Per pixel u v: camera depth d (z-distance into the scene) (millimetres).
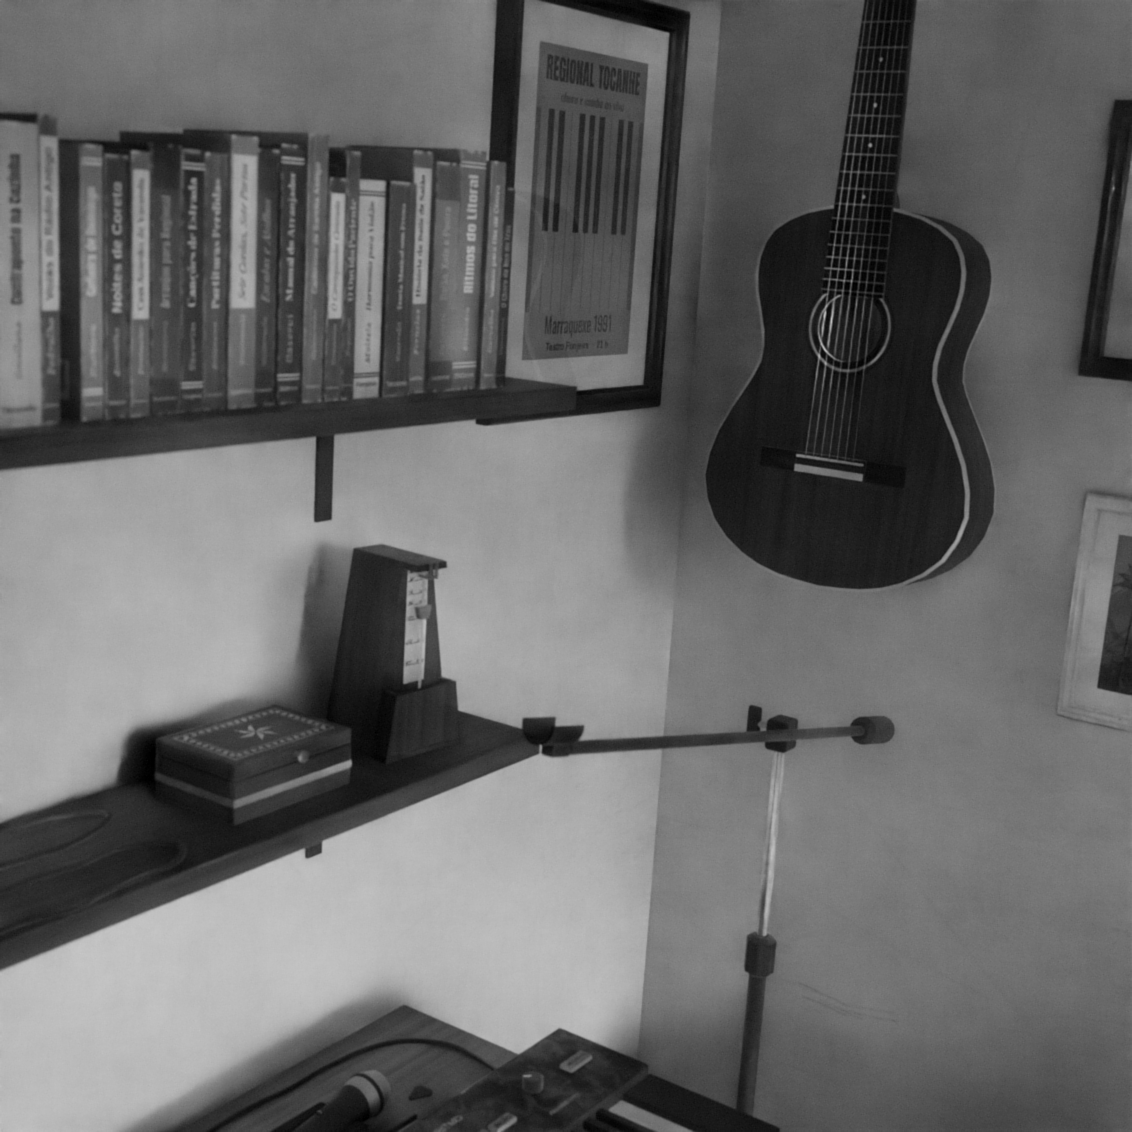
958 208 2091
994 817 2190
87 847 1413
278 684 1750
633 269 2166
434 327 1540
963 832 2220
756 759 2399
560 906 2329
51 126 1147
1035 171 2026
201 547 1619
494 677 2086
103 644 1537
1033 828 2159
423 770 1659
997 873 2199
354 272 1432
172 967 1694
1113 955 2120
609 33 2019
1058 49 1987
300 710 1787
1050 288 2037
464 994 2163
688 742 1690
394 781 1622
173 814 1500
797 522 2086
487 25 1838
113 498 1515
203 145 1308
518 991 2276
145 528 1554
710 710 2434
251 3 1544
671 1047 2574
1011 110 2032
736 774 2423
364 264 1444
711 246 2313
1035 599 2109
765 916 1999
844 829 2329
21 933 1243
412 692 1666
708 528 2387
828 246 2017
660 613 2415
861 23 1963
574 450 2144
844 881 2342
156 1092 1708
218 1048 1776
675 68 2144
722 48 2255
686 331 2328
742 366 2313
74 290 1201
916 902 2278
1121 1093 2143
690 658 2441
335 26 1642
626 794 2430
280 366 1383
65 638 1498
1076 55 1975
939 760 2225
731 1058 2508
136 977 1653
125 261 1224
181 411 1297
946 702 2205
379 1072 1756
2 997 1514
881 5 1946
